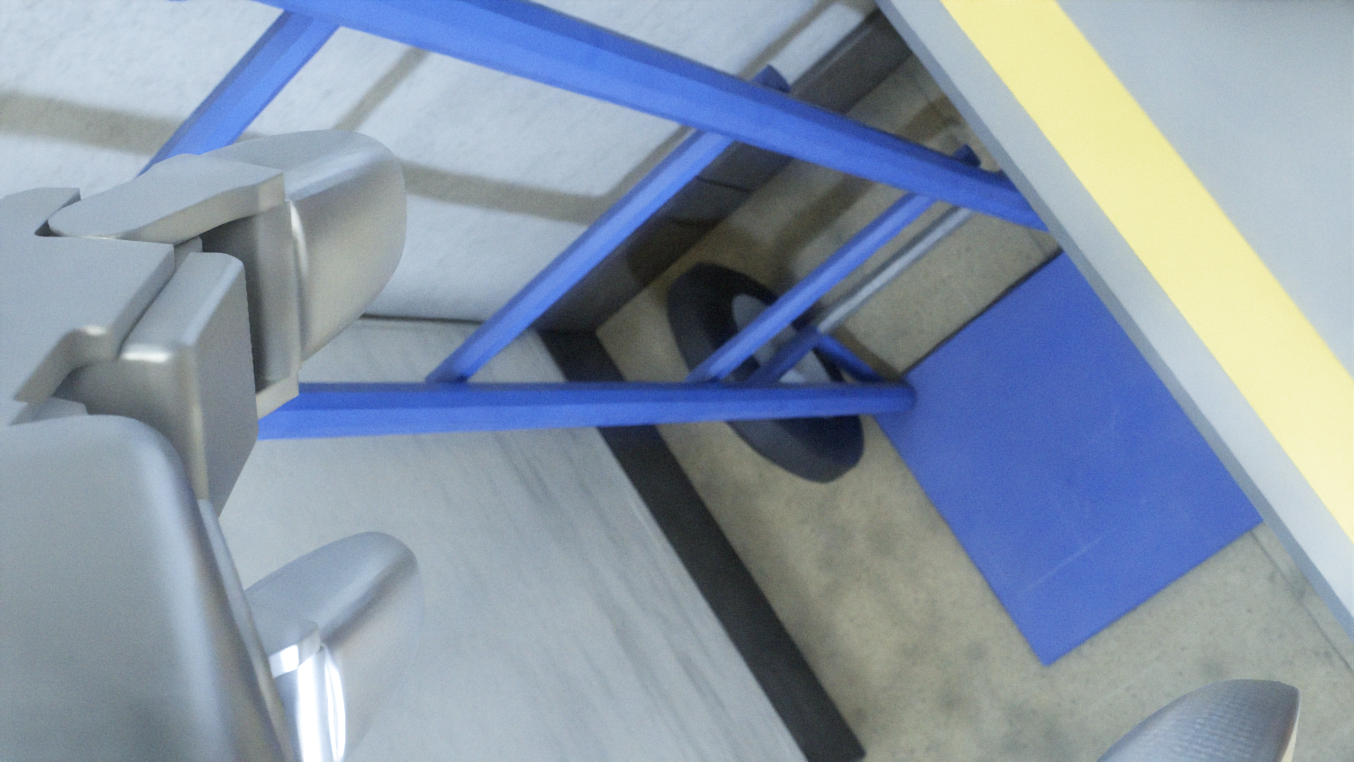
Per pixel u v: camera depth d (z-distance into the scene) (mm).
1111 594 1236
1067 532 1252
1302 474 366
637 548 1267
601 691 1103
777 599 1376
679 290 1229
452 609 1035
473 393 780
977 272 1293
